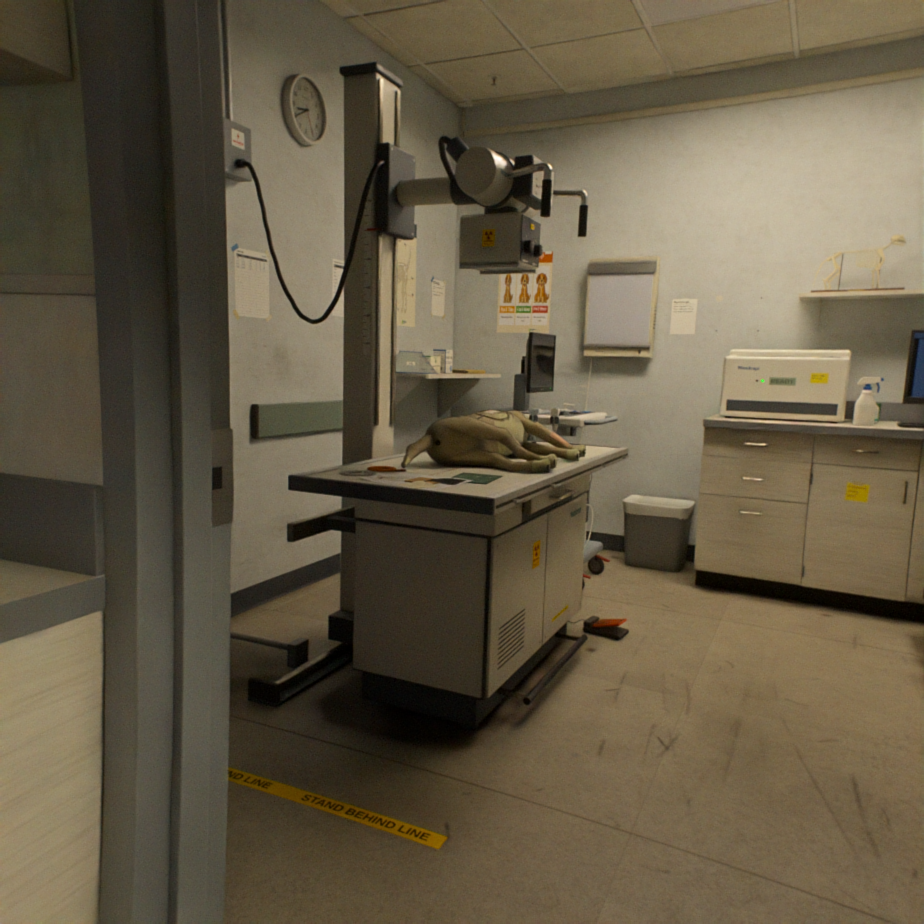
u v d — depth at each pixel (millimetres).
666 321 4574
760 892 1778
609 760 2289
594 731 2459
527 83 4525
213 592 965
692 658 3105
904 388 3910
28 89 858
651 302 4521
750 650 3226
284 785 2106
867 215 4105
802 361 3847
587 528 4914
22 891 845
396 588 2437
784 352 4079
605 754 2322
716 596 3957
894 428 3618
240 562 3446
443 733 2407
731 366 3985
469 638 2342
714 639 3333
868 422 3709
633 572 4345
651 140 4514
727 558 3986
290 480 2260
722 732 2499
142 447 846
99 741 905
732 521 3956
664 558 4382
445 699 2445
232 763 2212
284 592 3740
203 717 948
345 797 2056
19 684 810
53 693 845
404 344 4597
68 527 881
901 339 4095
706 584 4127
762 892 1779
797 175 4220
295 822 1948
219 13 3107
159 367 858
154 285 844
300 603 3607
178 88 837
